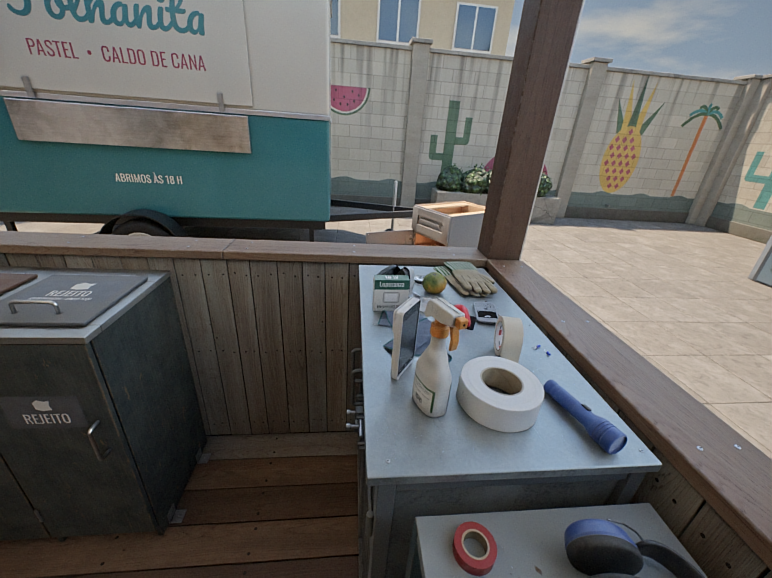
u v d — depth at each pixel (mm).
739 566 496
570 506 640
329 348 1531
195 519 1337
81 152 2857
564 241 5475
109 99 2723
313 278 1377
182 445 1412
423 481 526
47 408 955
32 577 1141
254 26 2669
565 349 876
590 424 597
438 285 1073
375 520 578
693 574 467
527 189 1292
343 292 1417
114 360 991
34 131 2724
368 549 916
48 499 1109
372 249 1410
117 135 2818
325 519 1371
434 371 591
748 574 484
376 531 591
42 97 2655
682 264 4797
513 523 540
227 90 2802
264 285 1369
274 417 1675
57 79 2610
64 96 2673
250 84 2814
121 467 1079
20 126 2697
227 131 2924
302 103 2943
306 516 1376
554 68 1125
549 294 1118
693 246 5752
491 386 710
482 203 6233
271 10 2643
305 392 1625
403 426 603
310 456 1630
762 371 2533
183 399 1412
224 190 3150
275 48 2749
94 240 1283
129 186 3020
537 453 571
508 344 764
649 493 646
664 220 7468
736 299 3763
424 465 536
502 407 589
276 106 2924
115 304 1025
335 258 1328
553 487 609
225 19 2606
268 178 3163
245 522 1349
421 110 5993
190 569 1190
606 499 642
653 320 3167
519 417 591
